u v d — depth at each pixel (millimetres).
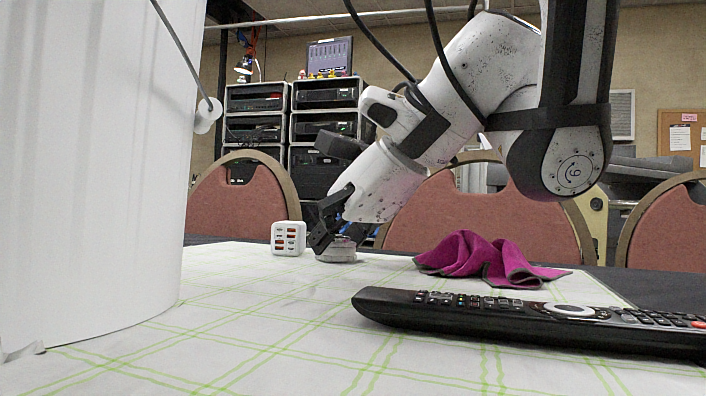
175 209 293
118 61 228
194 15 295
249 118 3212
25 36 190
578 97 373
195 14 296
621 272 569
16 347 195
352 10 460
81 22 209
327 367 207
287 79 4877
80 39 209
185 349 220
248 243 743
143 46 242
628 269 590
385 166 487
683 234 917
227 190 948
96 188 223
